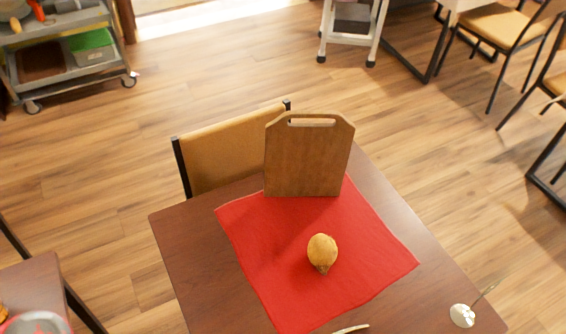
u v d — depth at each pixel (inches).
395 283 41.60
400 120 100.04
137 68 109.12
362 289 41.03
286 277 41.57
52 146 90.45
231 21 125.44
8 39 81.92
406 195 85.54
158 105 100.18
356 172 50.76
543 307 70.92
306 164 43.67
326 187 46.86
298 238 44.50
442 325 39.00
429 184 87.66
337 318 39.10
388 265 42.83
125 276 71.80
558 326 68.81
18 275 40.49
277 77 108.81
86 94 101.82
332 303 40.00
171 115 98.11
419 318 39.37
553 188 88.22
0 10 85.30
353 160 52.00
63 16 88.66
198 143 48.95
